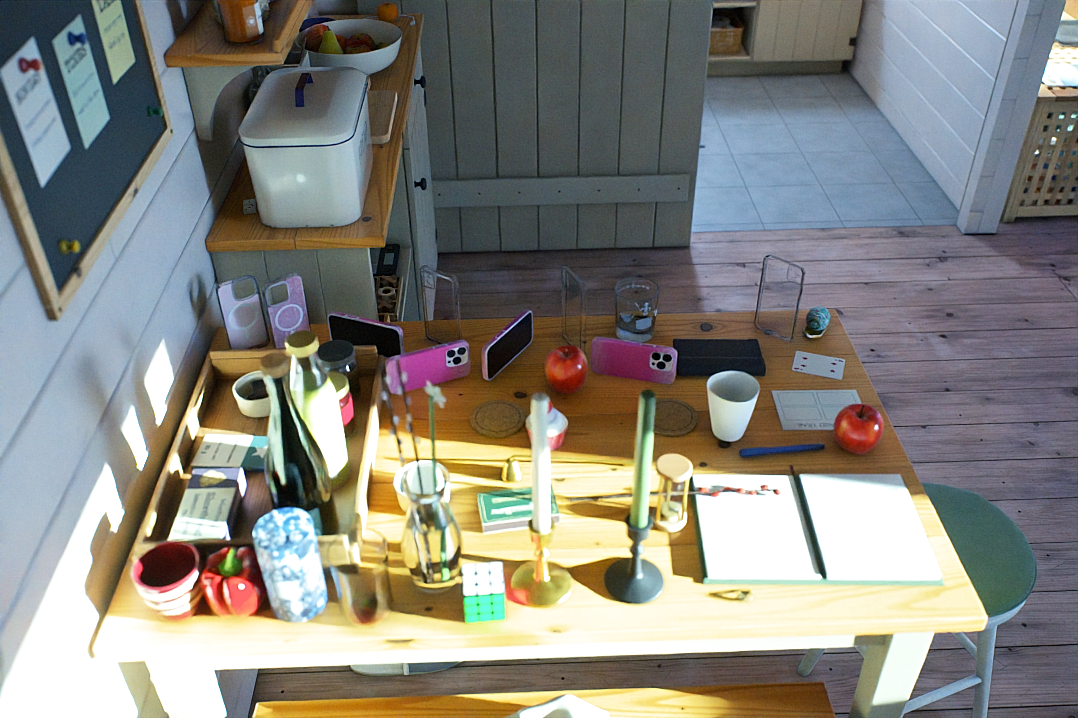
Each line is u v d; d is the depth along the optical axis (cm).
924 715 206.4
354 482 155.0
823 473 156.5
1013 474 263.5
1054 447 271.9
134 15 153.5
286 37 172.7
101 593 137.4
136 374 152.3
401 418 168.5
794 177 403.6
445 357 173.0
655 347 171.3
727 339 182.6
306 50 243.8
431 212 321.9
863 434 155.3
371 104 234.1
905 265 348.4
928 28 402.3
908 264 348.9
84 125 134.1
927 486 190.8
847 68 499.2
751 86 481.8
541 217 349.7
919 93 413.7
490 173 339.0
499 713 156.9
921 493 152.8
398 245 270.9
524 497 150.2
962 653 218.4
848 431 156.0
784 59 482.0
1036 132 350.3
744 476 154.8
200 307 184.6
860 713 157.0
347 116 184.3
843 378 175.9
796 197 389.8
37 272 119.4
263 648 132.4
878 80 458.3
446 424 167.1
